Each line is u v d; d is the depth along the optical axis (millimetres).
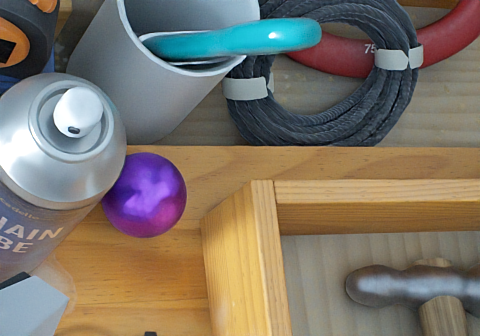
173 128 671
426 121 753
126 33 572
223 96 705
